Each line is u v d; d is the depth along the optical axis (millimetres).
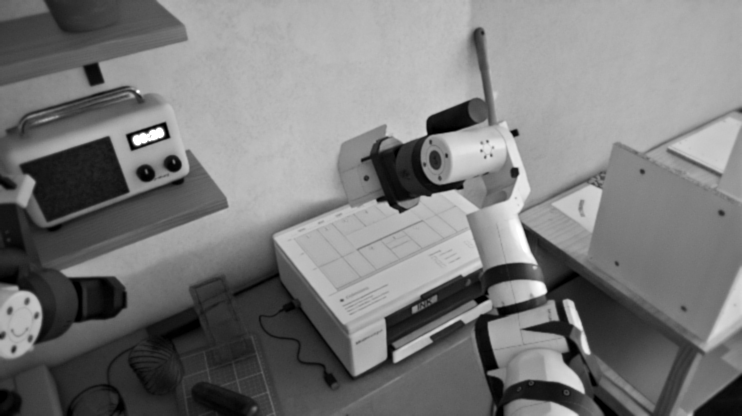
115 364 1194
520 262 742
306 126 1265
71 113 935
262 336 1235
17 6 876
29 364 1187
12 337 564
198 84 1088
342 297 1106
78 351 1235
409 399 1239
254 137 1209
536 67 1573
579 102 1756
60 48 770
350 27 1202
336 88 1258
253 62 1125
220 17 1048
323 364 1164
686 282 1401
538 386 610
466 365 1301
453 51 1386
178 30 823
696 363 1512
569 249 1705
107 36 798
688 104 2119
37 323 598
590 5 1567
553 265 2170
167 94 1065
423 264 1168
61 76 955
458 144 746
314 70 1207
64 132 891
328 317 1118
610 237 1559
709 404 1953
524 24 1469
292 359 1183
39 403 1058
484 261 765
